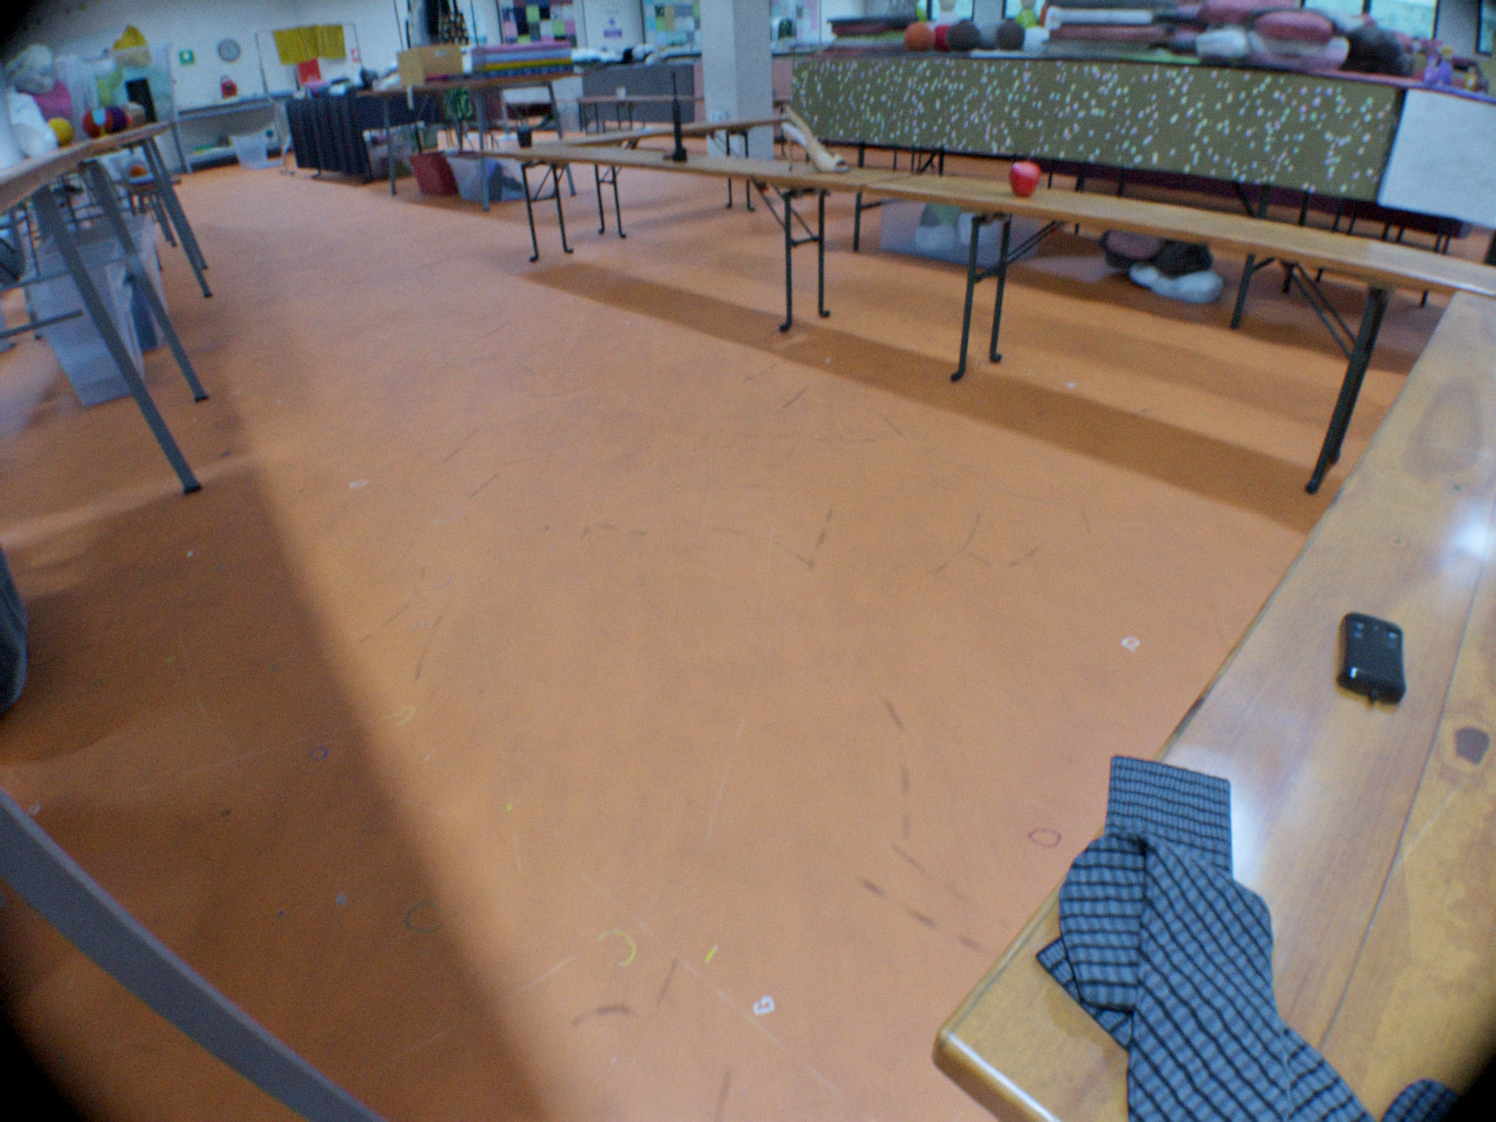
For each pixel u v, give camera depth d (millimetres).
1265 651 439
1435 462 631
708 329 2520
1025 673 1108
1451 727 377
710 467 1687
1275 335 2357
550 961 768
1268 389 1980
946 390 2016
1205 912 282
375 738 1036
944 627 1201
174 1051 666
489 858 874
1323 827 334
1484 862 306
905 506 1518
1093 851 316
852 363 2208
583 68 10184
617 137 3580
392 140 6961
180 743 1026
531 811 930
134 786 957
